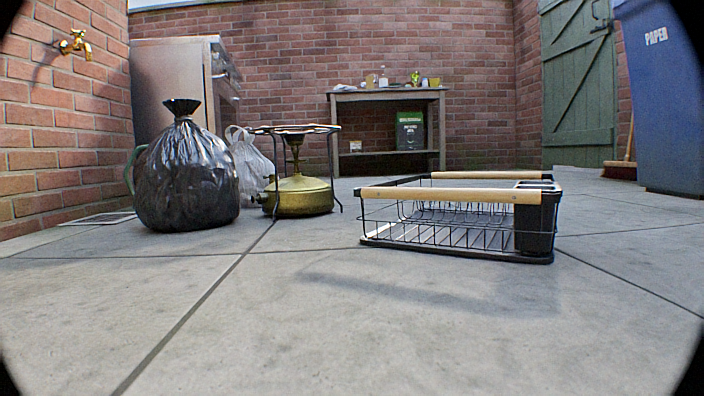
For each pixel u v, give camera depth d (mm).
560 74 2495
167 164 853
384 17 3079
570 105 2413
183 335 354
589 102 2202
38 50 955
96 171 1292
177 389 262
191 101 940
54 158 1060
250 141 1340
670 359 243
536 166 2943
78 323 372
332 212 1127
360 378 276
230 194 938
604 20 1924
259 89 3140
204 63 1756
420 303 414
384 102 3132
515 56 3143
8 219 854
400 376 276
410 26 3095
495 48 3144
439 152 2843
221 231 890
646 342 279
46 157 1022
